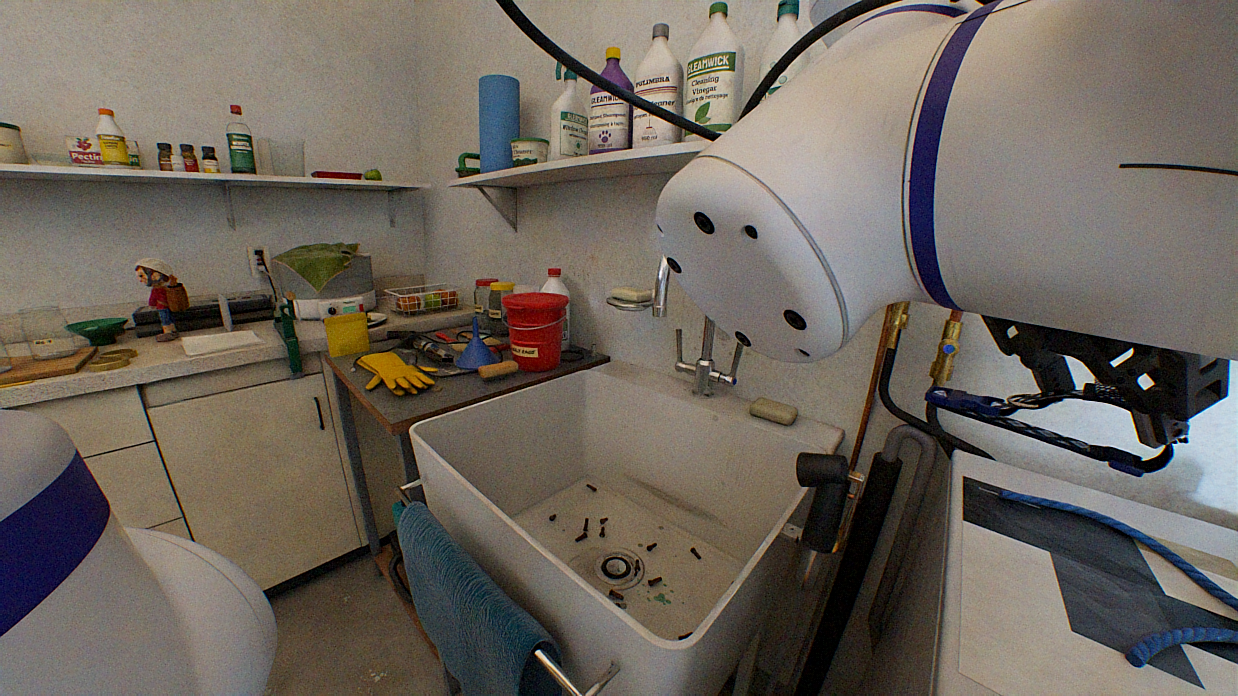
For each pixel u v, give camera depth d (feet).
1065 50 0.232
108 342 3.250
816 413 2.515
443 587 1.615
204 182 3.881
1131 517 1.264
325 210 5.064
